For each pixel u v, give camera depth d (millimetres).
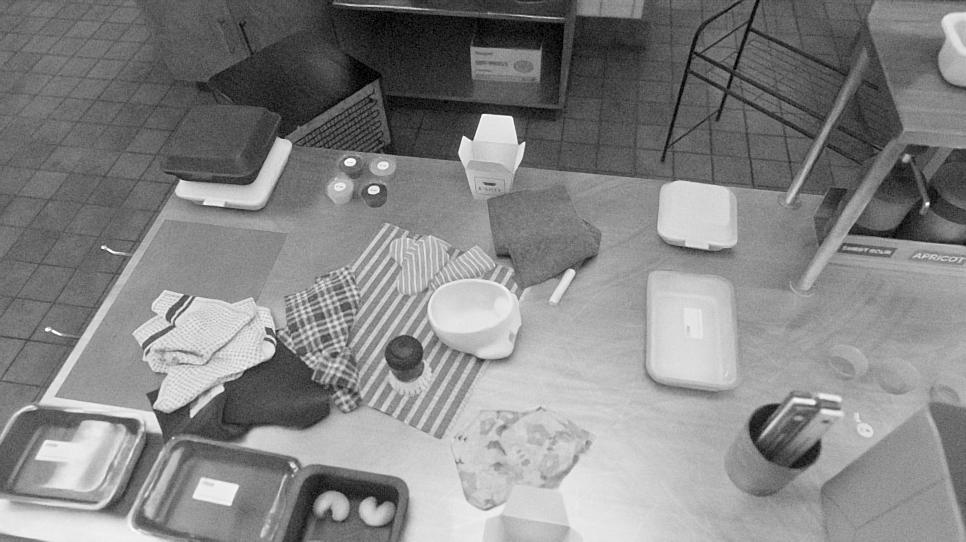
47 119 2881
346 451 1000
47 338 2165
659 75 2947
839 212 1157
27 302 2260
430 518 934
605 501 942
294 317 1126
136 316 1167
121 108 2914
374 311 1154
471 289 1078
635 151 2642
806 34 3111
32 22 3381
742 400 1033
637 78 2938
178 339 1062
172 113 2881
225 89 2178
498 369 1080
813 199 1295
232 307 1156
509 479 946
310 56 2281
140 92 2983
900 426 750
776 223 1259
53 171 2670
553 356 1092
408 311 1152
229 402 1031
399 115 2827
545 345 1106
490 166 1205
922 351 1078
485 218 1290
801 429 823
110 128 2830
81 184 2618
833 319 1121
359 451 999
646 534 912
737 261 1205
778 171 2547
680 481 956
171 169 1233
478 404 1042
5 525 946
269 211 1319
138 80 3041
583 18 3001
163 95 2964
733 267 1196
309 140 2143
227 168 1216
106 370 1100
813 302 1144
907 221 1151
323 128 2179
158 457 1003
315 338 1095
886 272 1179
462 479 956
